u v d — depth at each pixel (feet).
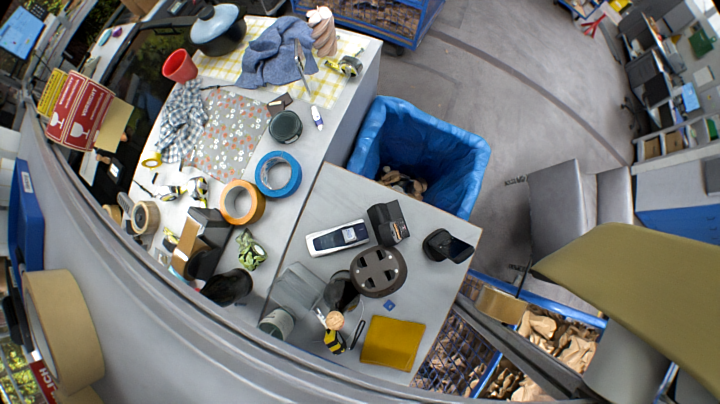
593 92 5.428
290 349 0.377
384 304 1.788
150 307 0.264
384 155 4.236
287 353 0.362
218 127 1.868
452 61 5.415
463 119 5.286
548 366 0.664
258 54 1.731
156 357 0.284
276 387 0.264
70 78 0.370
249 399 0.282
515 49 5.486
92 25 2.273
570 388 0.489
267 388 0.254
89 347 0.240
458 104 5.316
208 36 1.533
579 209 2.782
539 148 5.241
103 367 0.268
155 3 2.851
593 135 5.290
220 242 1.740
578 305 4.908
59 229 0.301
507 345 1.035
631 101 5.467
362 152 2.679
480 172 2.665
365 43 1.925
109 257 0.284
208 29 1.499
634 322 0.316
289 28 1.919
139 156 1.867
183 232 1.401
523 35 5.548
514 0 5.709
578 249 0.699
